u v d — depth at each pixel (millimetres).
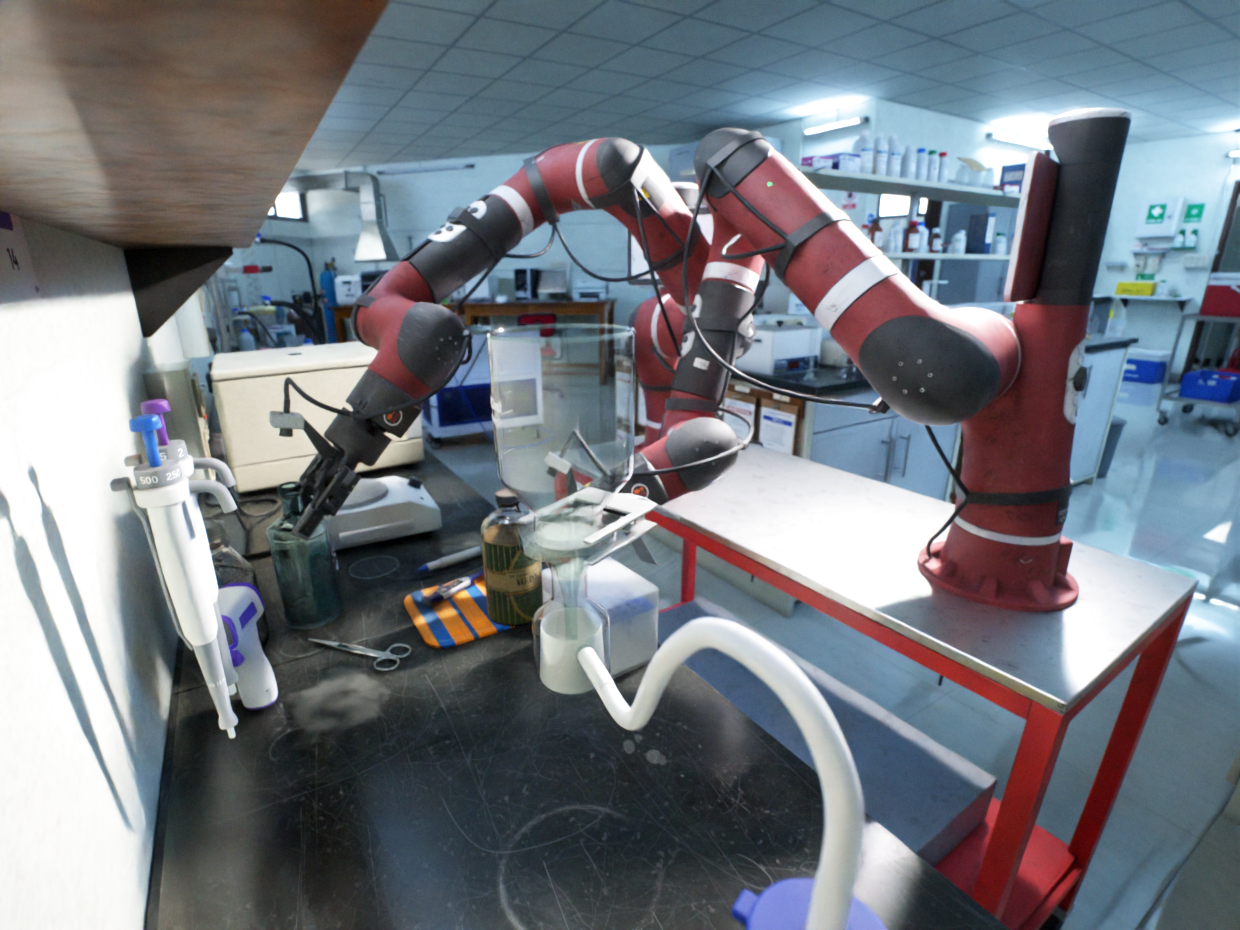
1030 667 664
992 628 740
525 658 716
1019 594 796
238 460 1218
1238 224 6865
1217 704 1660
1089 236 678
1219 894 1144
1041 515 766
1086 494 3258
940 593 825
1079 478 3277
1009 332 724
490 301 6812
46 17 124
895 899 424
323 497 711
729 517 1099
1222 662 1838
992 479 790
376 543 1029
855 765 1115
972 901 419
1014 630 734
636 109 5047
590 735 594
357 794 525
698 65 3942
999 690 666
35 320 461
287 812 506
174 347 1388
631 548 2761
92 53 145
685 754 567
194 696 651
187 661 712
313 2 125
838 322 713
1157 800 1365
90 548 490
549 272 6649
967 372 646
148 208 449
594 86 4377
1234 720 1597
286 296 7301
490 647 739
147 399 901
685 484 826
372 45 3427
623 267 7071
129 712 497
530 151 6762
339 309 6899
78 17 125
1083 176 661
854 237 705
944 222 5597
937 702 1725
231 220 569
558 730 601
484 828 492
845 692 1314
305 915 420
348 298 6970
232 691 512
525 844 477
